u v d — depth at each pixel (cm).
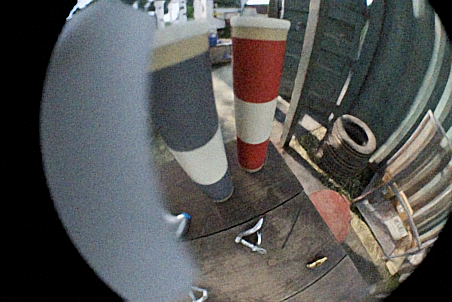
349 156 90.3
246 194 21.7
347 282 7.1
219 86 216.8
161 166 23.7
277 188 22.7
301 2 103.7
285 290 9.0
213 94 8.8
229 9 492.5
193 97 6.8
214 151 11.1
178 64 5.1
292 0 107.8
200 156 10.0
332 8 87.5
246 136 17.5
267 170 25.3
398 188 74.4
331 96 155.3
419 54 31.9
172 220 14.6
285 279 10.7
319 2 43.8
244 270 12.2
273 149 28.9
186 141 8.3
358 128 113.3
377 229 56.9
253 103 13.6
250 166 23.1
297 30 130.2
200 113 7.8
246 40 9.3
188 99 6.6
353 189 99.4
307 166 119.7
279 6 122.3
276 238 16.3
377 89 90.7
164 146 126.4
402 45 47.0
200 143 9.2
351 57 107.9
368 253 47.5
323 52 130.5
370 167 114.1
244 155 21.1
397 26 40.5
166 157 117.0
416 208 38.7
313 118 169.9
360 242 59.6
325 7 46.1
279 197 21.5
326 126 161.1
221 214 18.9
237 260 13.4
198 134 8.6
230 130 148.6
